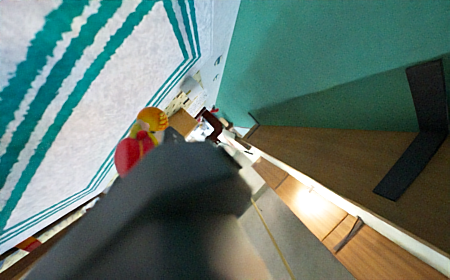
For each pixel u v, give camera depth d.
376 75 0.141
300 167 0.291
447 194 0.098
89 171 0.191
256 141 0.631
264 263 1.624
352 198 0.166
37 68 0.063
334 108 0.238
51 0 0.050
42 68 0.065
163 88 0.214
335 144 0.251
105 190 2.509
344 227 0.722
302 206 1.056
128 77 0.129
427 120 0.128
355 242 0.633
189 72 0.253
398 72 0.122
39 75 0.066
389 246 0.522
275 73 0.292
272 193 2.505
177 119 0.382
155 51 0.134
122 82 0.127
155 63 0.149
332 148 0.251
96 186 0.254
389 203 0.130
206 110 0.874
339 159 0.222
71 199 0.197
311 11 0.141
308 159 0.287
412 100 0.129
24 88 0.063
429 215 0.100
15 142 0.076
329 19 0.134
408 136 0.154
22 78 0.060
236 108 0.873
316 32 0.156
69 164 0.140
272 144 0.481
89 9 0.064
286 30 0.185
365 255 0.567
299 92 0.283
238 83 0.504
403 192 0.125
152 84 0.178
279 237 1.740
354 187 0.173
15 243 0.140
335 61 0.168
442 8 0.073
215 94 0.845
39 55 0.060
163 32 0.123
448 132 0.119
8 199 0.097
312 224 0.889
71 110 0.099
